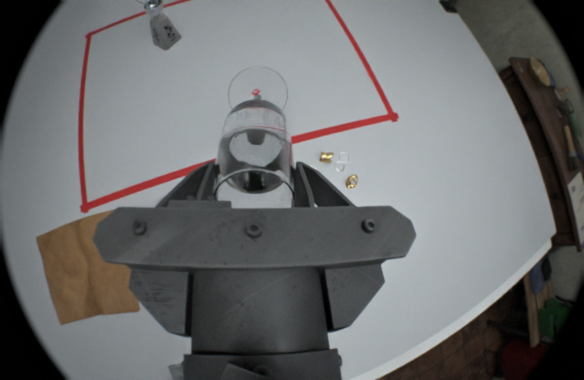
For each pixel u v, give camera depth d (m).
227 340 0.068
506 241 0.505
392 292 0.444
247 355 0.065
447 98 0.560
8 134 0.384
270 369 0.060
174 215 0.075
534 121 0.762
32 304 0.327
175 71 0.476
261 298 0.077
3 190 0.359
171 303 0.084
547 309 0.890
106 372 0.331
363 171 0.484
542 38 0.742
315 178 0.141
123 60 0.466
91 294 0.352
